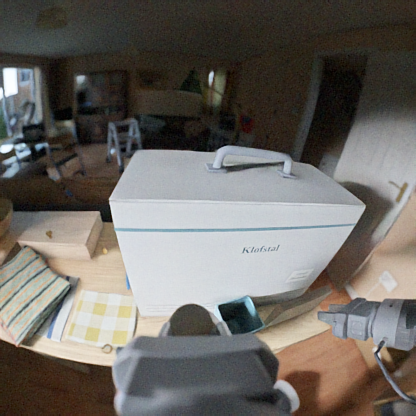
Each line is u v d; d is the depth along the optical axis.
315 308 0.443
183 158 0.350
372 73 0.861
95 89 3.393
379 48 0.725
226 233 0.263
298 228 0.282
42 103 2.853
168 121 4.181
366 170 1.094
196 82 0.808
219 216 0.243
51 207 0.707
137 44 2.803
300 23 1.226
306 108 1.832
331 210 0.273
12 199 0.683
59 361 0.448
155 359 0.090
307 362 0.809
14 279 0.347
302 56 1.716
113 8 1.219
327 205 0.264
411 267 0.720
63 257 0.487
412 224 0.753
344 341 0.890
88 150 3.589
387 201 0.897
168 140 3.847
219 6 1.261
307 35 1.450
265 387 0.062
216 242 0.271
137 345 0.100
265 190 0.272
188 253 0.277
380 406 0.394
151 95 4.011
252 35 1.949
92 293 0.418
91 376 0.646
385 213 0.910
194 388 0.065
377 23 0.613
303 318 0.418
